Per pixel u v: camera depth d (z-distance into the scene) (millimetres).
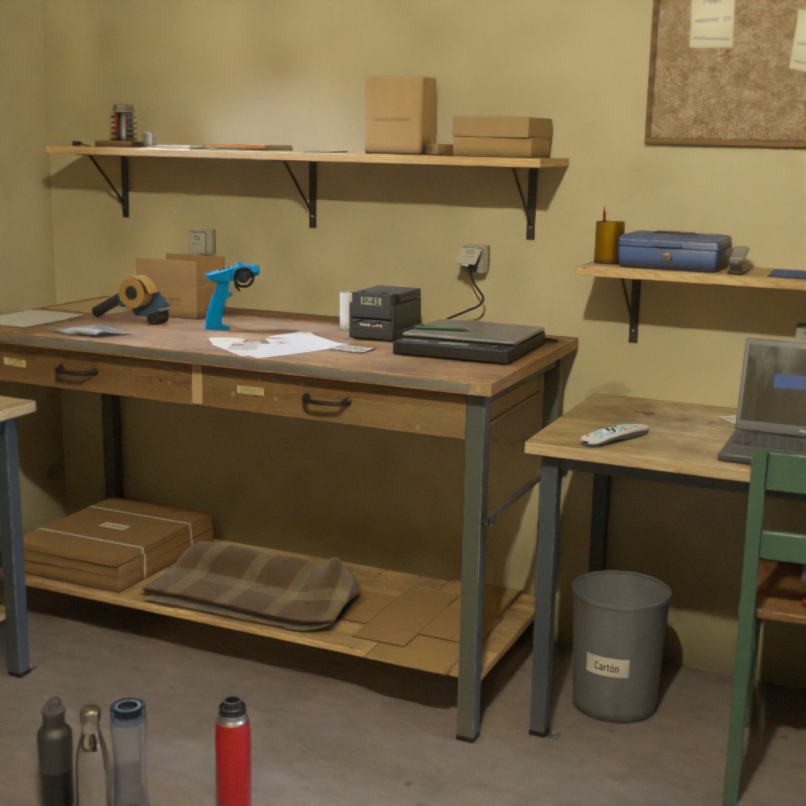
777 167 2929
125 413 3913
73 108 3757
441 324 3089
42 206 3829
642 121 3041
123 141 3461
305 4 3360
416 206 3343
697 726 2949
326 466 3635
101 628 3461
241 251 3608
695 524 3194
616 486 3264
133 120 3674
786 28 2844
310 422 3628
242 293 3636
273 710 2989
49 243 3879
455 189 3286
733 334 3053
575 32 3066
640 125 3045
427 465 3492
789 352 2739
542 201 3191
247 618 3137
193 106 3576
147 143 3458
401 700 3055
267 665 3241
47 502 4008
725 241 2882
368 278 3450
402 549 3583
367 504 3602
